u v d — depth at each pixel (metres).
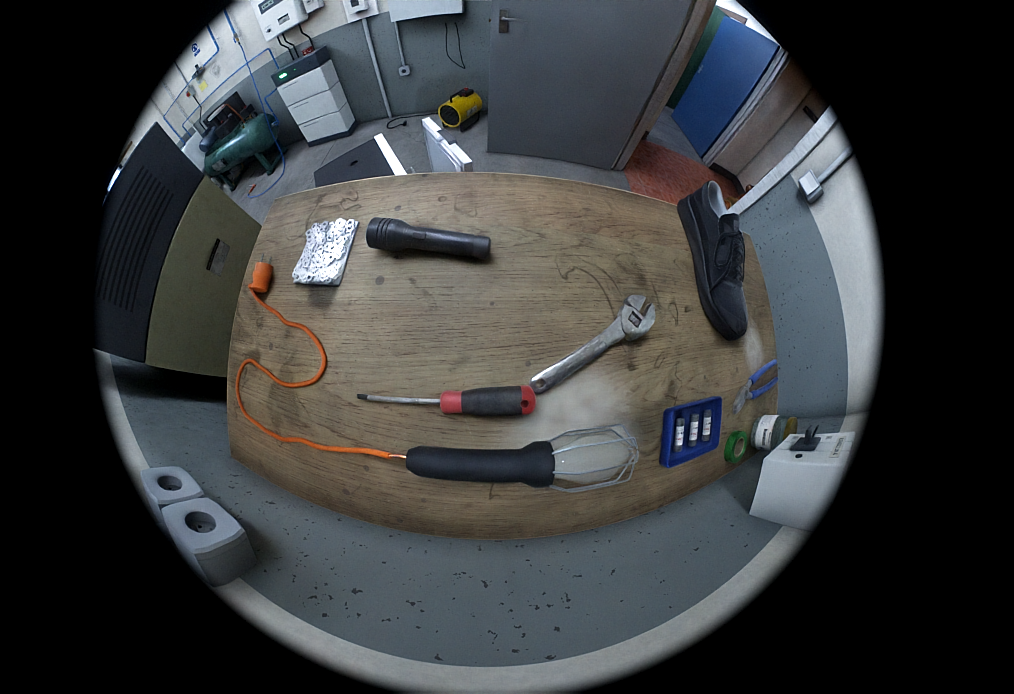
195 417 0.243
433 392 0.271
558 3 0.448
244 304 0.293
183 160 0.184
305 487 0.219
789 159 0.209
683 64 0.798
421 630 0.057
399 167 0.776
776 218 0.347
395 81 1.363
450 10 0.720
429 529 0.217
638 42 0.535
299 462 0.230
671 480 0.231
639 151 1.686
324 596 0.061
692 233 0.328
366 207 0.343
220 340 0.454
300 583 0.062
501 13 0.548
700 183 1.653
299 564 0.087
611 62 0.721
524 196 0.351
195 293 0.347
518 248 0.325
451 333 0.291
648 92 0.823
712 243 0.284
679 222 0.356
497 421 0.263
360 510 0.218
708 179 1.700
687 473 0.232
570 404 0.269
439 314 0.297
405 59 1.164
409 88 1.460
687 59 0.729
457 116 1.458
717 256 0.275
